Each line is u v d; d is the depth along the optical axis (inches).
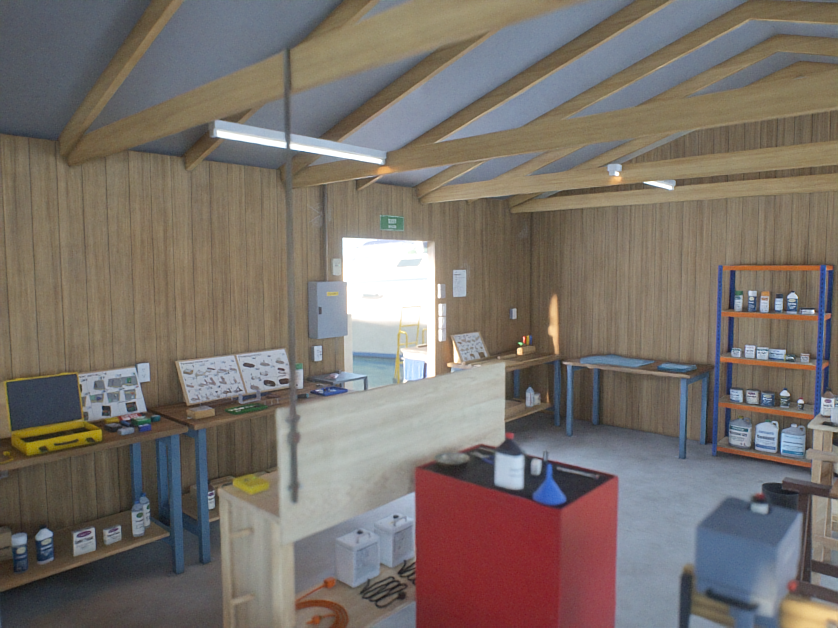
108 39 111.96
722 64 184.41
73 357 144.08
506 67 157.55
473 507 91.40
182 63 124.35
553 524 82.21
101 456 149.81
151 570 141.64
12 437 122.49
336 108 158.09
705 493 188.04
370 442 97.59
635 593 130.80
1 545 126.04
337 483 92.78
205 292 168.56
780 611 72.97
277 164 183.36
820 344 200.02
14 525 136.23
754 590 65.16
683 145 241.75
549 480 85.97
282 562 86.66
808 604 71.08
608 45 158.36
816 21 142.04
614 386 267.30
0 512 134.09
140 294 155.25
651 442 243.06
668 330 250.04
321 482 90.44
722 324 235.82
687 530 161.82
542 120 192.79
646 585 134.04
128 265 152.68
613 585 95.18
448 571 95.52
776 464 214.63
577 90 181.04
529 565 85.20
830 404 154.67
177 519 139.24
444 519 95.47
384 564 119.79
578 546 85.56
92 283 146.52
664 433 253.52
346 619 101.56
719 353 221.59
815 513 149.75
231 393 168.43
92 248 146.15
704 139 236.29
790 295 208.90
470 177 236.10
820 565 121.26
